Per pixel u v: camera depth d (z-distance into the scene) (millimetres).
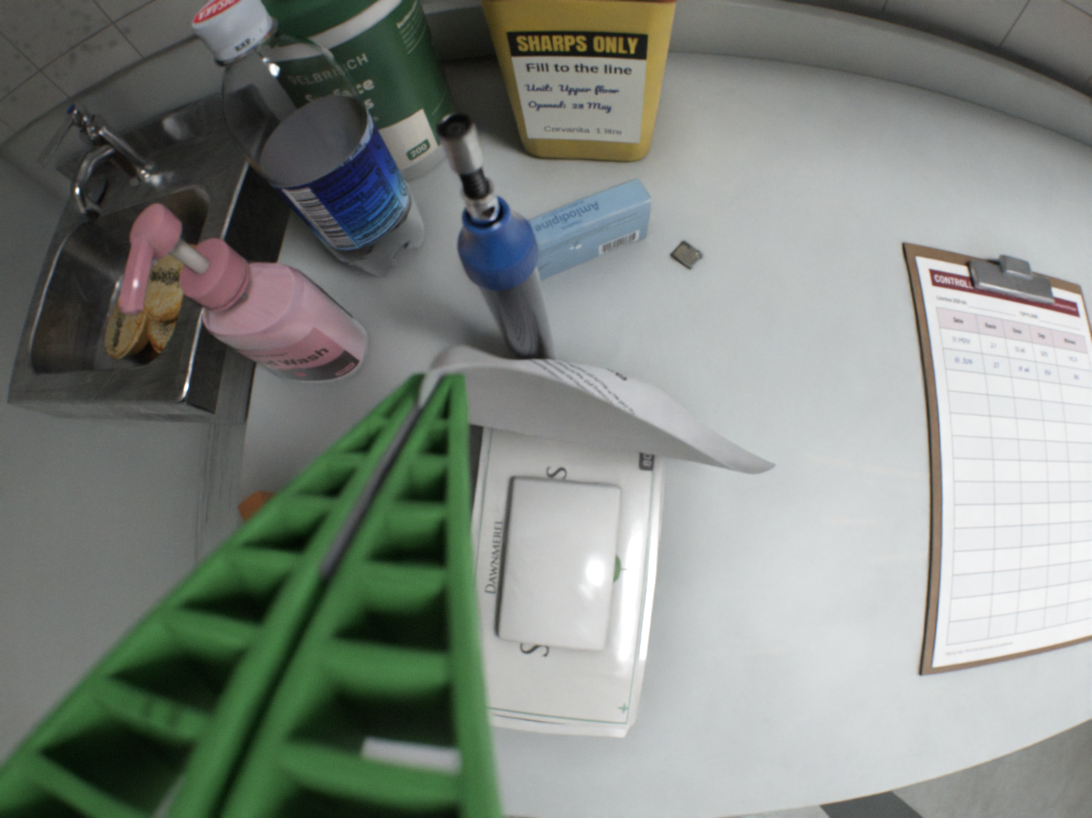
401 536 65
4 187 451
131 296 168
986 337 296
